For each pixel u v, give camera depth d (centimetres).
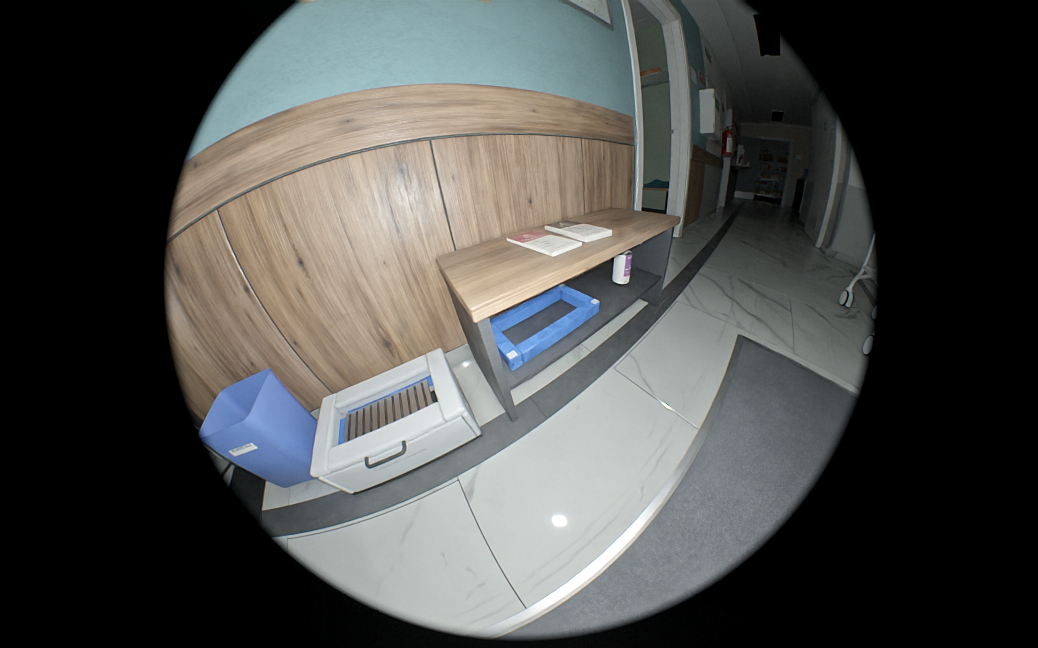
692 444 35.7
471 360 76.5
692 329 70.9
